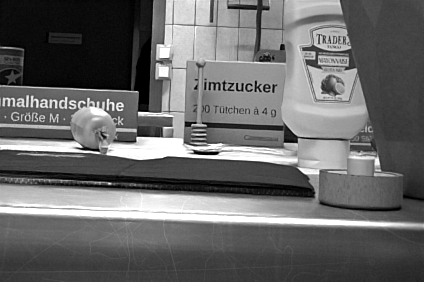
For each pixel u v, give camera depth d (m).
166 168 0.449
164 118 1.566
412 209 0.350
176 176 0.398
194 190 0.389
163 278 0.304
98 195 0.354
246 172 0.443
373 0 0.394
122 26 7.352
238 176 0.414
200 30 3.427
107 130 0.697
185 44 3.422
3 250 0.303
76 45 7.333
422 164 0.388
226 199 0.359
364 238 0.307
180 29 3.425
